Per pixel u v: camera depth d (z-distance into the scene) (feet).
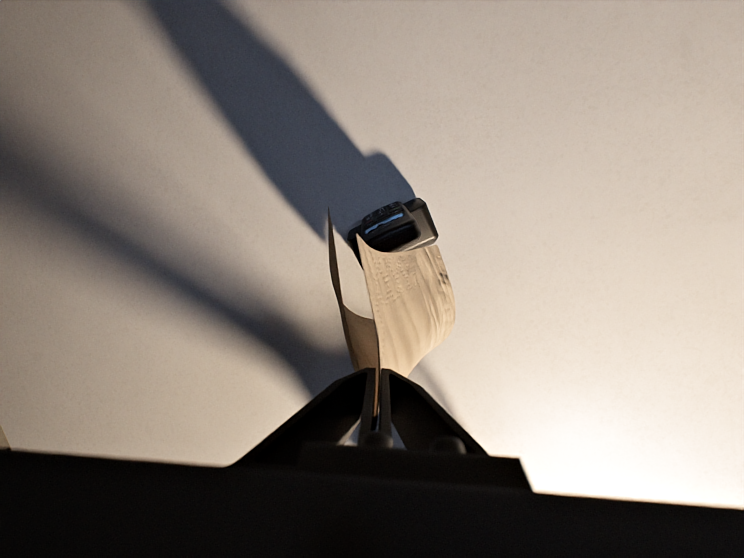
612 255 1.147
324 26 1.212
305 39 1.228
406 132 1.208
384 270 0.406
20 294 1.557
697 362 1.142
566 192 1.148
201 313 1.420
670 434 1.181
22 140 1.464
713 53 1.039
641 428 1.194
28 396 1.617
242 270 1.368
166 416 1.505
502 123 1.155
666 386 1.166
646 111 1.084
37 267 1.525
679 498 1.200
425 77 1.178
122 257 1.450
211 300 1.405
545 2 1.095
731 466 1.161
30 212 1.498
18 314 1.572
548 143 1.140
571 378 1.213
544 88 1.123
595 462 1.232
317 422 0.242
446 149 1.193
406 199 1.234
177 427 1.502
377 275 0.365
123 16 1.328
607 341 1.180
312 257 1.315
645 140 1.094
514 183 1.170
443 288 0.765
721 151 1.064
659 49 1.060
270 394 1.411
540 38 1.109
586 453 1.234
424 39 1.164
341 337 1.333
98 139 1.405
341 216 1.279
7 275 1.557
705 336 1.129
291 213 1.309
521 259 1.194
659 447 1.191
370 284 0.302
